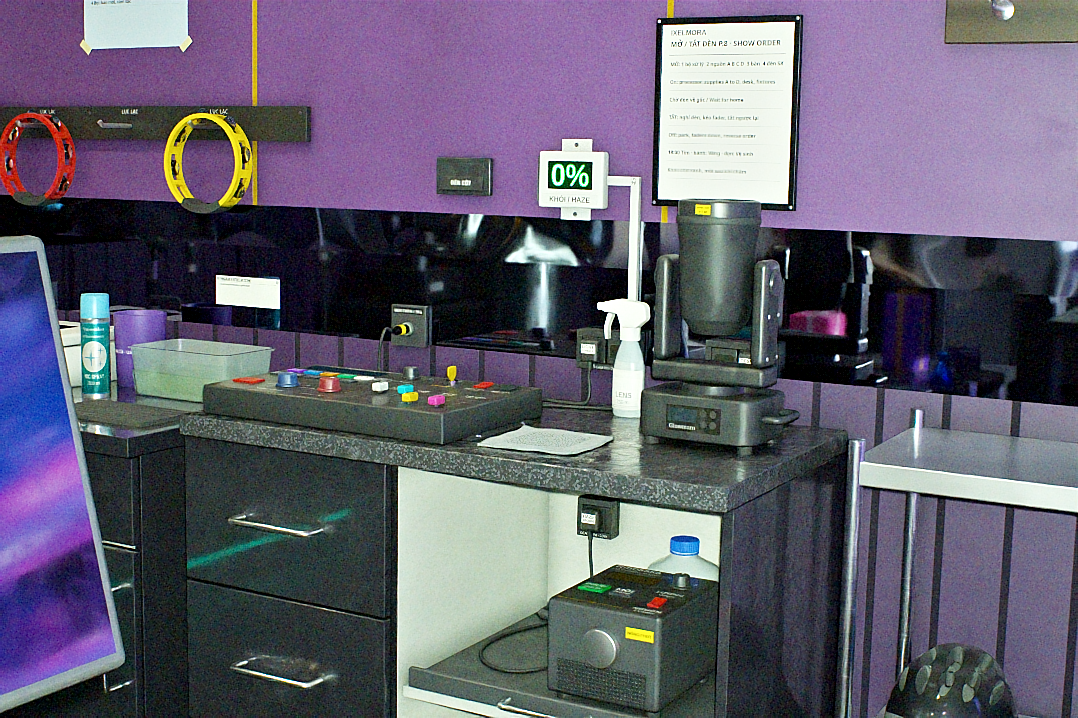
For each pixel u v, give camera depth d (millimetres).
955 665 2352
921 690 2237
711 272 2276
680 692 2277
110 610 1041
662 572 2425
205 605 2548
